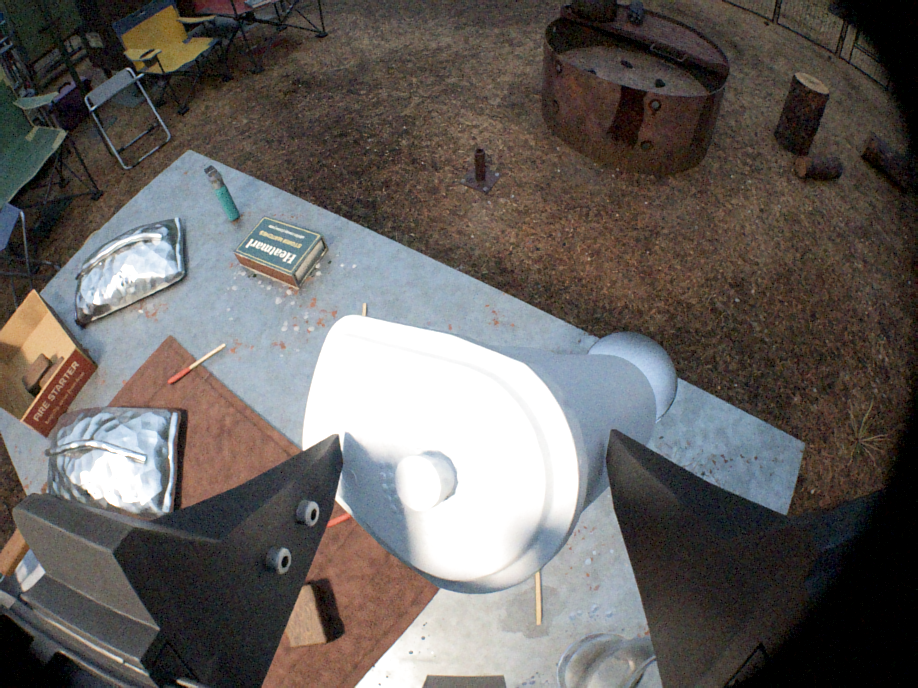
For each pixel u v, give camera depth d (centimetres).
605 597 26.4
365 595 28.9
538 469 8.9
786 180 150.3
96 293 47.8
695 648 5.3
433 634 26.8
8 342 46.0
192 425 39.1
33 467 37.3
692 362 112.9
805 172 144.8
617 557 28.2
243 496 8.4
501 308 43.3
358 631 27.1
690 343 116.6
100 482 32.1
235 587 6.9
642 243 140.6
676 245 138.2
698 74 168.0
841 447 84.5
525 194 160.2
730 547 5.2
